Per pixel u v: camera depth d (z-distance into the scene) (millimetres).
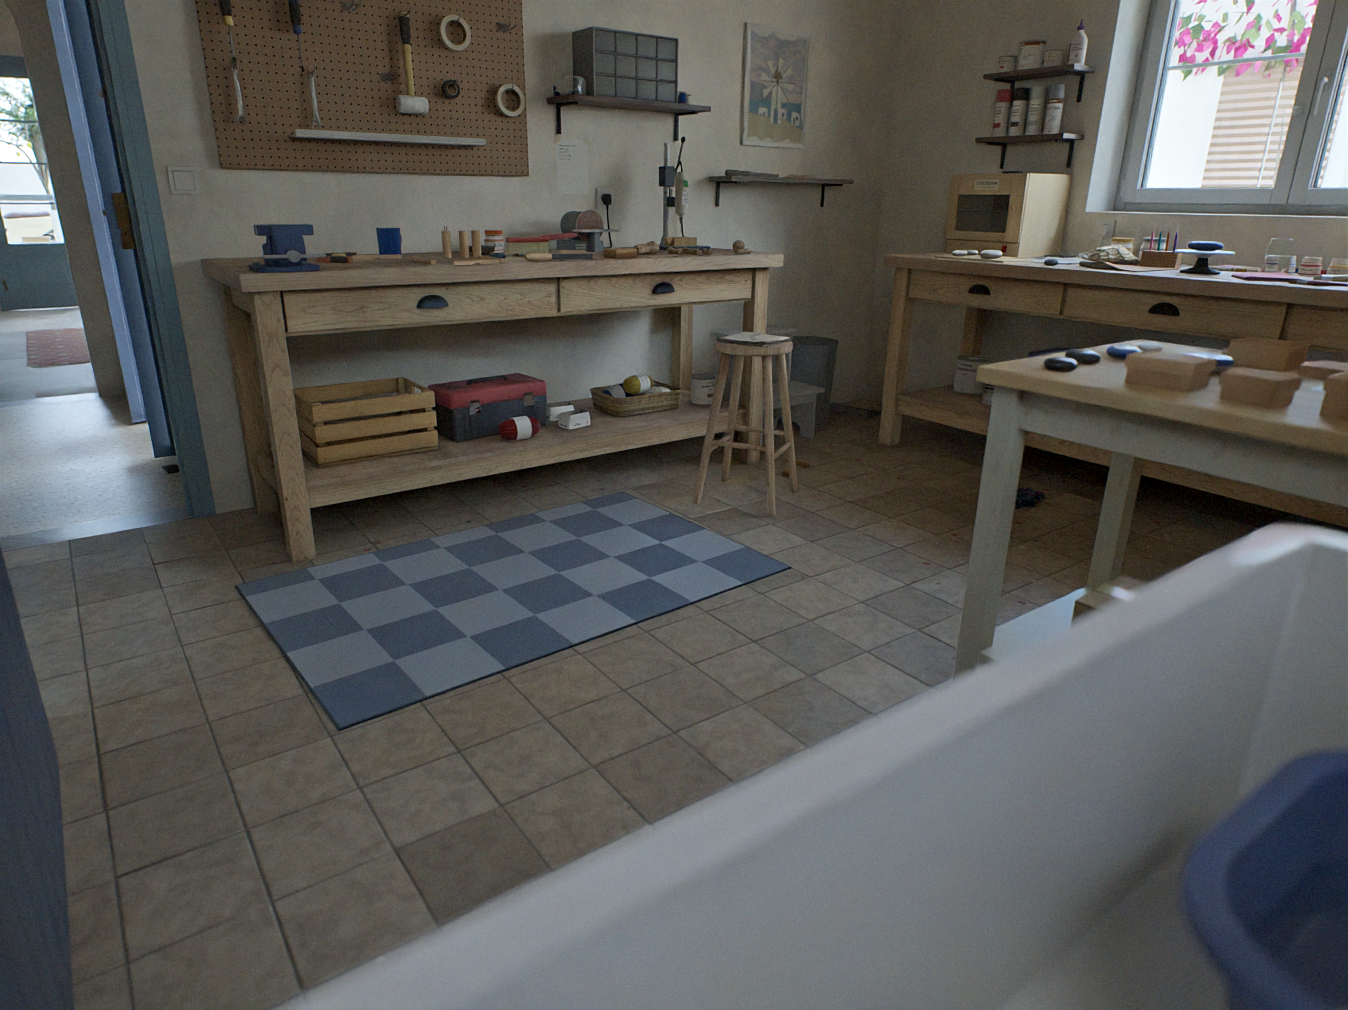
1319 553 616
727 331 3957
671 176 3549
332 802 1606
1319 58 3095
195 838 1513
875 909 390
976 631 1724
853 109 4252
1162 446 1374
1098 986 527
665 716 1885
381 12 2875
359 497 2727
